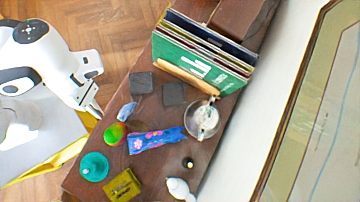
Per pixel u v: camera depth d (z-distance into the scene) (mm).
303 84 573
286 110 578
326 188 329
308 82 555
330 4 652
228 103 1076
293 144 481
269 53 1064
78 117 1112
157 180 933
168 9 822
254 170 629
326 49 553
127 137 926
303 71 598
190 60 841
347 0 572
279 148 525
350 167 309
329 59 517
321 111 448
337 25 560
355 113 358
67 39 1877
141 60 1066
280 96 718
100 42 1917
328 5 661
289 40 900
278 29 1127
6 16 1836
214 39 836
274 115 691
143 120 993
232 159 828
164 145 977
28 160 1009
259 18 1238
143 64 1062
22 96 1087
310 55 611
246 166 690
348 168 311
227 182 760
